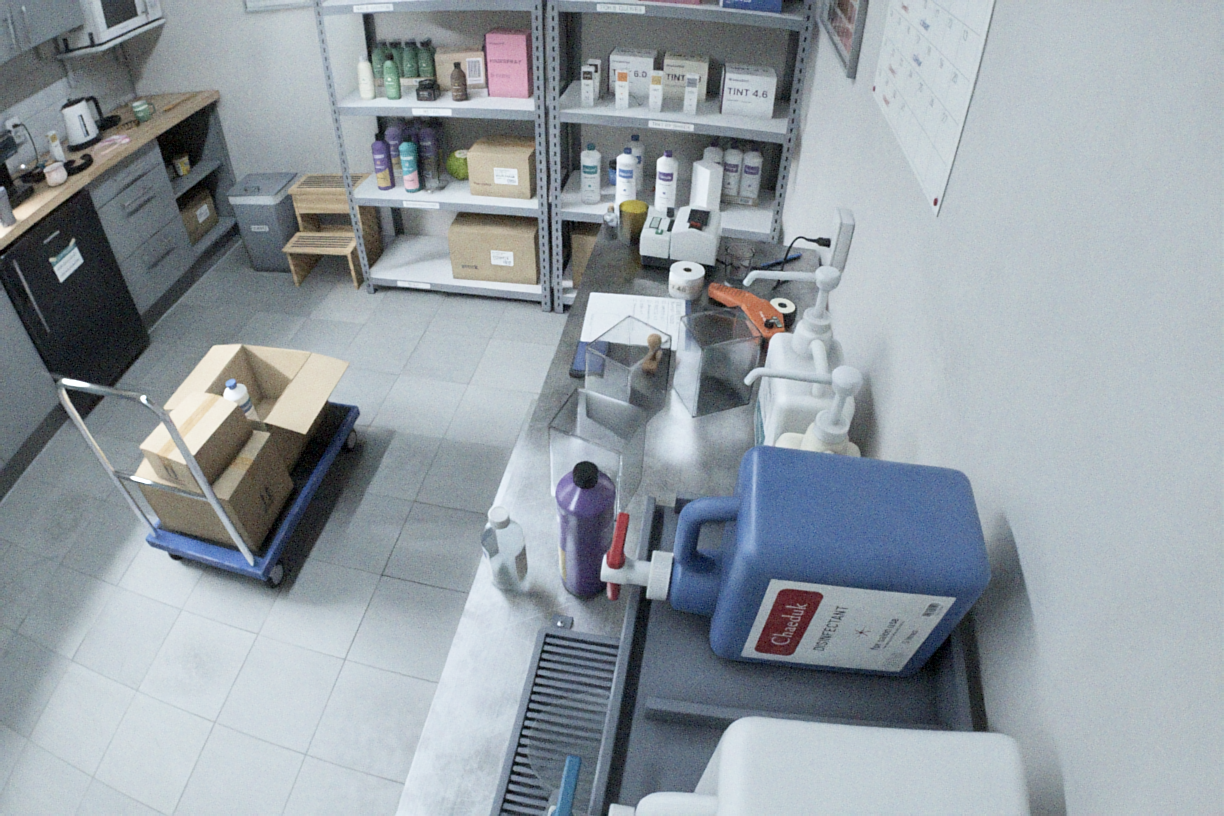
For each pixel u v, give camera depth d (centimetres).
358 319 304.2
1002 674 53.5
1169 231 37.4
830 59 186.2
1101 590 41.3
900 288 104.1
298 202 311.2
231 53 287.4
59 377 232.8
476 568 208.4
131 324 272.4
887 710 58.2
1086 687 40.3
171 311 310.4
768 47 252.5
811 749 38.5
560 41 264.5
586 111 244.6
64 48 244.3
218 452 177.1
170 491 166.3
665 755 55.8
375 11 226.9
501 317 305.8
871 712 58.2
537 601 101.2
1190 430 34.1
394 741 165.5
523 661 93.6
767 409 113.3
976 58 73.8
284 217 314.0
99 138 257.3
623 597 102.0
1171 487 35.3
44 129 252.2
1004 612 55.8
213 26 278.3
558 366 142.0
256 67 291.4
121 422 251.1
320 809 149.6
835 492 54.3
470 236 294.1
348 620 192.4
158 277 290.6
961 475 55.7
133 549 205.3
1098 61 46.0
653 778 54.2
